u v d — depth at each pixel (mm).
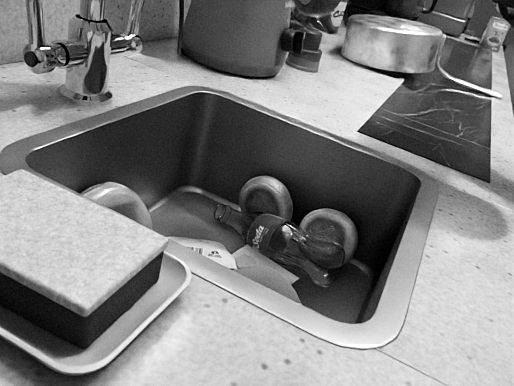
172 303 284
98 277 237
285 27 720
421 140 658
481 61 1461
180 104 582
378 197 580
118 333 250
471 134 744
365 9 1557
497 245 449
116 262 249
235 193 661
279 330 286
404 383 274
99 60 482
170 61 694
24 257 236
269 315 295
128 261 252
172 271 296
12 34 526
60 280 229
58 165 427
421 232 431
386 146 608
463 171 593
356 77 890
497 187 579
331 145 581
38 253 241
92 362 228
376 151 579
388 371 279
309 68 833
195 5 699
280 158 615
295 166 610
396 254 390
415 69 965
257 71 712
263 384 250
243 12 669
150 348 252
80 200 288
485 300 366
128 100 531
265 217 574
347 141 584
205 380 243
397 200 570
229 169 652
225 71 703
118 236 268
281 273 545
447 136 704
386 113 729
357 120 670
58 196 286
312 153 595
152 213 607
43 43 427
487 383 290
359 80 875
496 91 1109
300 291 546
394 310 326
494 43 1741
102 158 482
